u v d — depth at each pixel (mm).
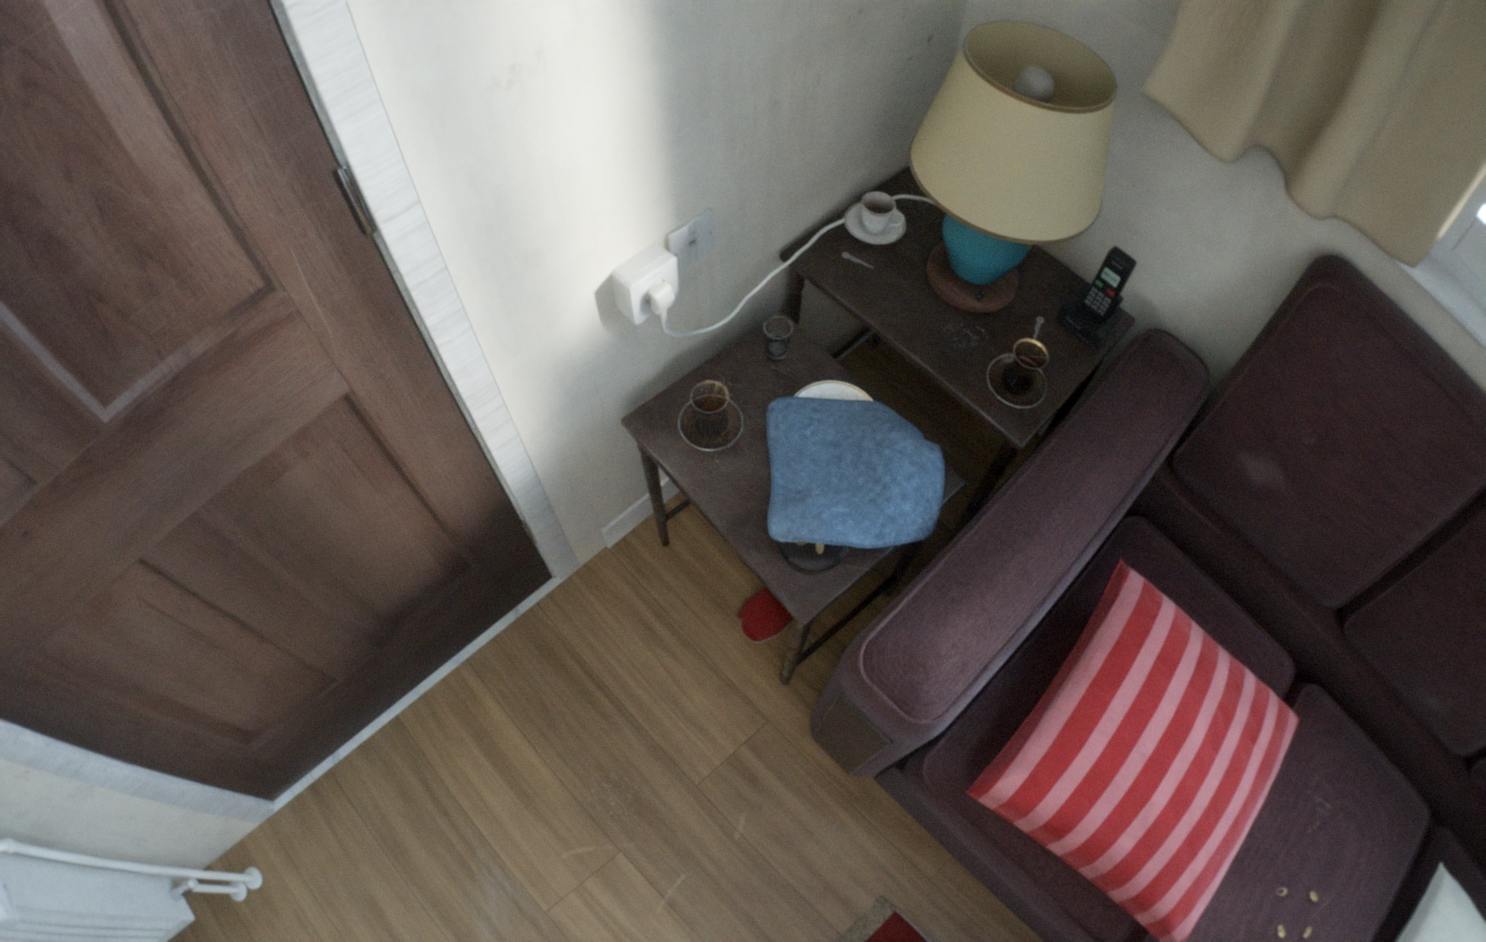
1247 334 1144
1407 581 929
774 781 1396
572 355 1113
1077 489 1027
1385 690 1027
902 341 1205
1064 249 1380
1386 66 595
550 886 1296
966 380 1168
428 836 1336
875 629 961
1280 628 1176
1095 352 1195
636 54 806
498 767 1409
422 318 859
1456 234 726
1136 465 1066
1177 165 1070
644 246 1061
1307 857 874
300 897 1256
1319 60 714
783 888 1294
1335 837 880
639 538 1651
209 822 1178
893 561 1616
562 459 1284
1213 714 886
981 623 943
